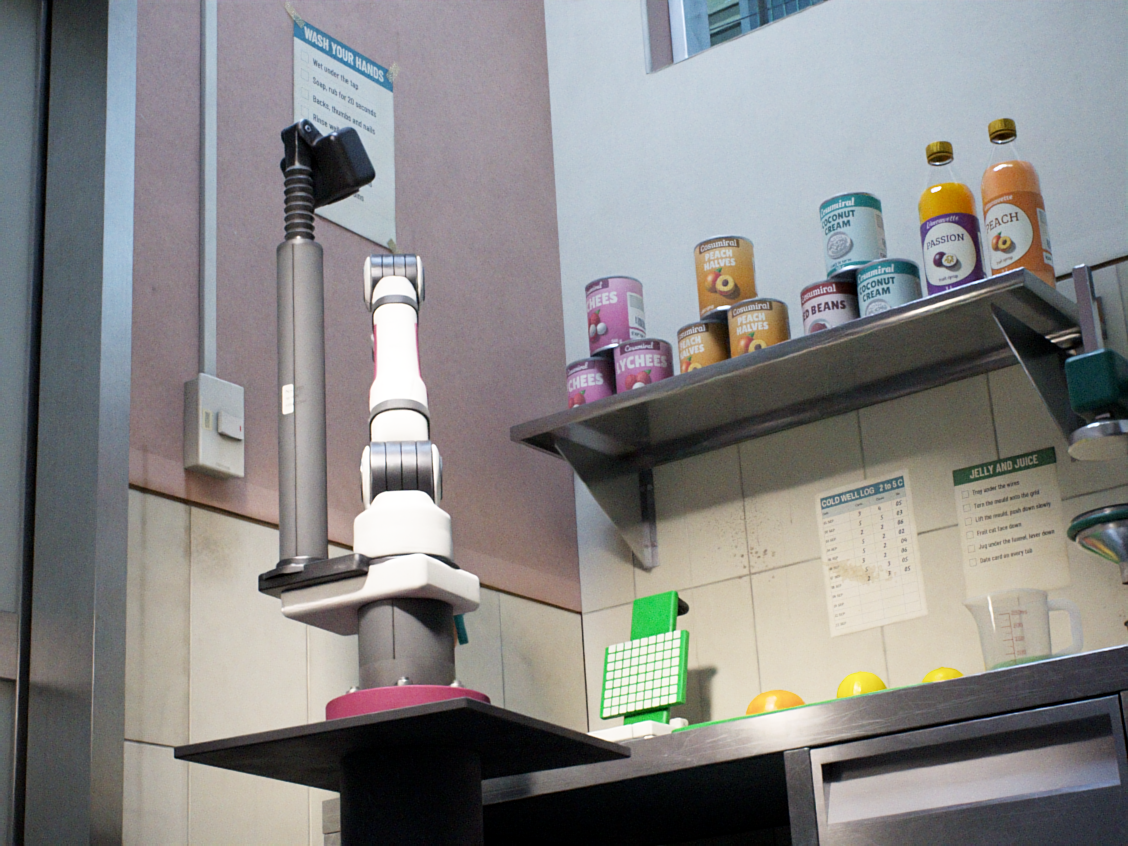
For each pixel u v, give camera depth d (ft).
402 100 9.807
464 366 9.675
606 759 6.925
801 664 9.130
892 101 9.568
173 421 7.986
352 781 6.521
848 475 9.219
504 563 9.540
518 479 9.805
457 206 9.963
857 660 8.960
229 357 8.344
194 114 8.544
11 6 8.388
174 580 7.775
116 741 7.310
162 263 8.159
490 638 9.309
